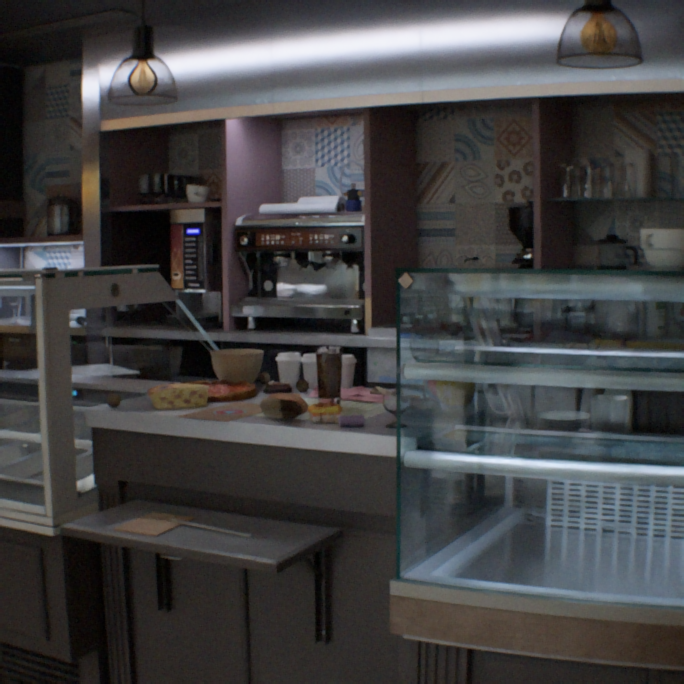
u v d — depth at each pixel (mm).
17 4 4502
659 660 2001
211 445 2647
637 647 2017
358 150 5170
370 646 2505
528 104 4730
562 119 4509
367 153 4588
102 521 2541
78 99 6002
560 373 2058
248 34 4725
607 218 4612
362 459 2444
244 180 5088
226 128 4928
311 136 5287
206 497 2714
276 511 2614
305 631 2591
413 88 4378
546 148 4299
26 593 2826
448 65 4286
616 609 2029
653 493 2580
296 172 5349
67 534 2500
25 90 6203
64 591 2773
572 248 4698
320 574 2520
